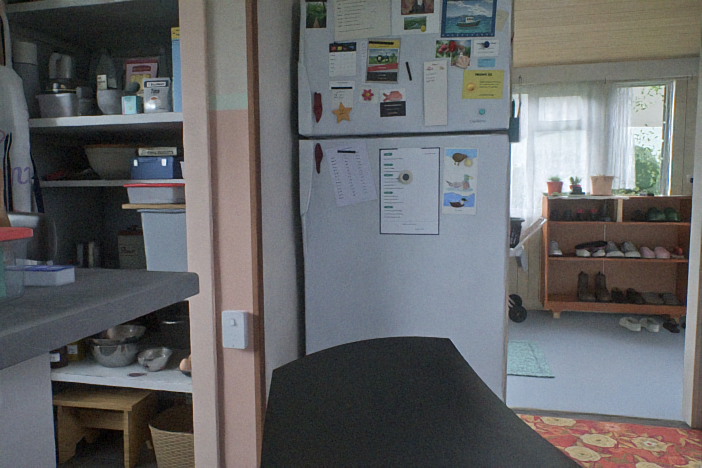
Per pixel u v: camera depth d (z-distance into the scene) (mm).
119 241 2361
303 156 1873
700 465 1997
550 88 4428
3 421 880
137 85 1958
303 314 2085
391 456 573
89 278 857
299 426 645
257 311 1647
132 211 2630
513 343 3572
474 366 1835
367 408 667
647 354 3340
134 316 740
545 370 3043
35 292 743
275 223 1780
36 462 948
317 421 650
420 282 1853
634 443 2171
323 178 1901
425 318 1860
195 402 1706
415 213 1834
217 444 1705
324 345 1957
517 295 4543
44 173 2302
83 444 2218
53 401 2036
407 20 1782
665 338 3686
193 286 894
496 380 1822
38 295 721
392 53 1803
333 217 1905
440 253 1827
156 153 2105
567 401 2620
